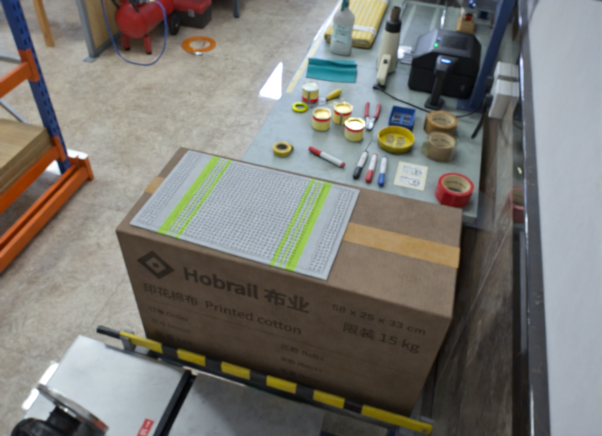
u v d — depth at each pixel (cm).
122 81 337.7
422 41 197.6
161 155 284.2
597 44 90.4
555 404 71.4
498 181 143.4
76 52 363.1
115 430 101.6
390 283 85.5
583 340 67.3
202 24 393.4
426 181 160.0
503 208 128.1
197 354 109.4
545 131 113.1
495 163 155.2
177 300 101.4
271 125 178.5
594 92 86.2
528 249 94.6
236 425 103.4
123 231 91.7
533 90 135.6
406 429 104.8
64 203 254.2
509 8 164.2
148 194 98.7
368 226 94.9
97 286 219.1
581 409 63.0
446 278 86.8
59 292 216.1
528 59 147.9
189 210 95.7
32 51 227.0
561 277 81.4
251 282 90.4
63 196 247.7
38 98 237.6
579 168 85.0
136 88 332.2
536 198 104.7
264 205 97.4
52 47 367.2
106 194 260.0
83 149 285.2
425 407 175.8
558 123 104.1
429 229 94.9
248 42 384.0
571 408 65.9
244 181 102.2
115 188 263.5
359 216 96.7
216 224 93.4
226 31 395.4
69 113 309.4
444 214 98.0
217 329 104.2
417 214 97.7
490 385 100.6
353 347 94.3
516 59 155.2
